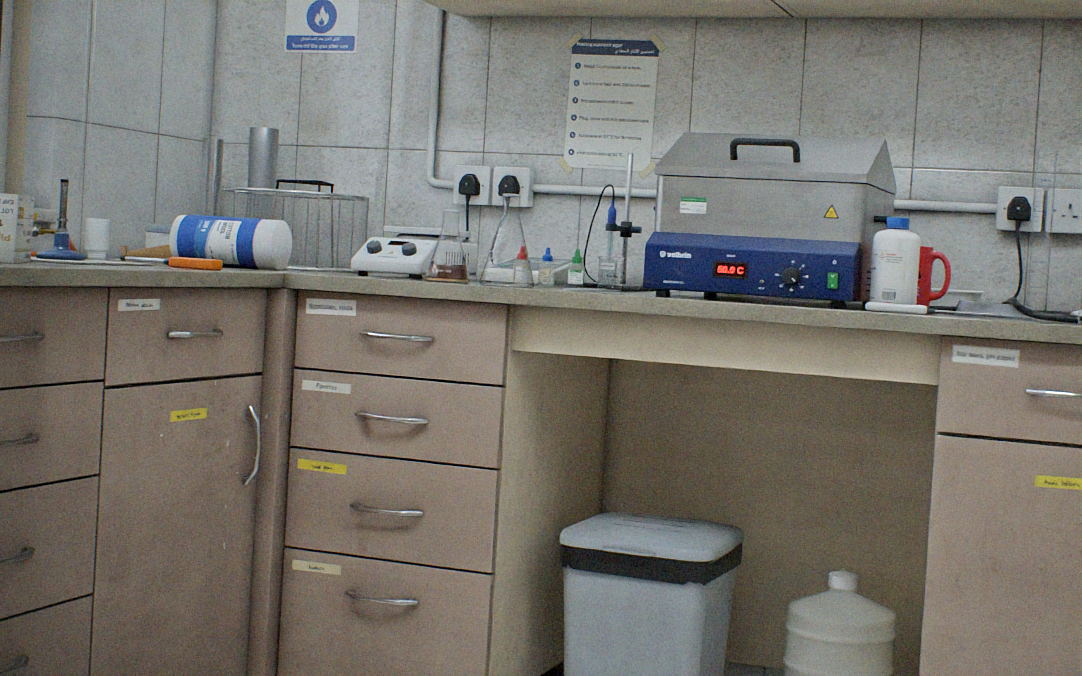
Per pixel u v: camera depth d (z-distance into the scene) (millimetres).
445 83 3446
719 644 2908
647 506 3256
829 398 3126
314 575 2857
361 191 3517
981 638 2458
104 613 2444
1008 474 2443
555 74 3359
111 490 2440
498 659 2795
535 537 2930
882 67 3124
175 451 2597
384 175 3498
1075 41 3000
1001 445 2446
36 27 3140
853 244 2609
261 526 2850
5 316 2185
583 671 2825
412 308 2786
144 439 2513
